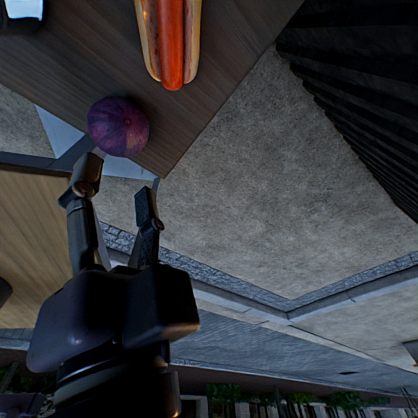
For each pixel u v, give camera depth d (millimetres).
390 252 2096
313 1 421
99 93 204
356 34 346
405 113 421
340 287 2620
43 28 171
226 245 1937
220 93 207
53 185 259
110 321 72
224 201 1554
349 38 371
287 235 1860
